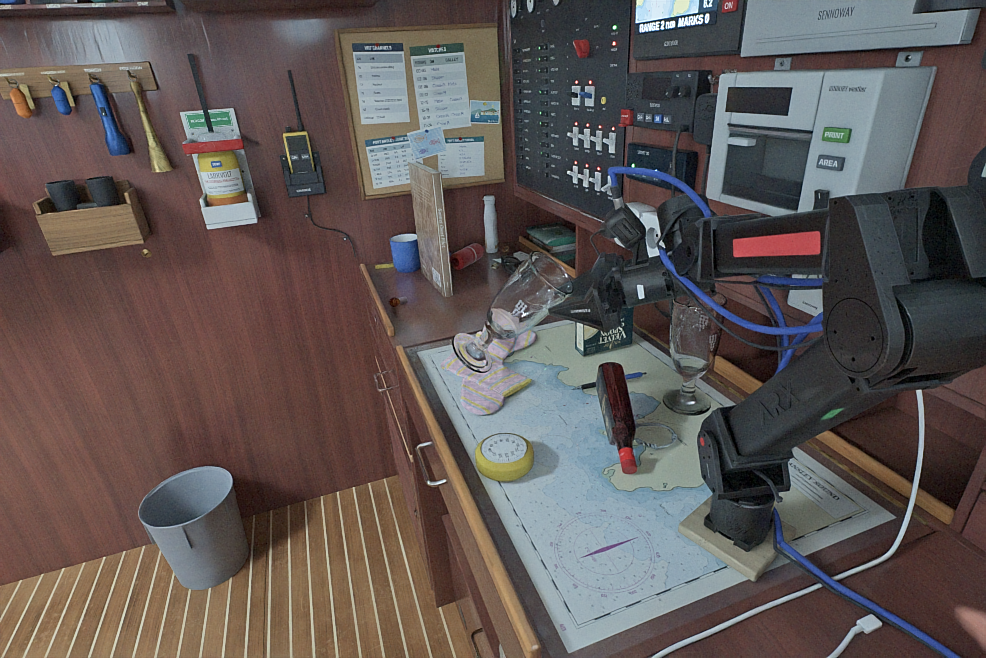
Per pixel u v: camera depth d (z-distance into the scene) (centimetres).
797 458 72.4
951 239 35.5
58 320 135.9
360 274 158.1
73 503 156.0
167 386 151.8
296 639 137.7
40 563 159.8
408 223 156.9
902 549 58.0
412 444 119.1
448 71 143.2
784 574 56.5
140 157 128.1
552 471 72.9
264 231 144.3
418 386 90.0
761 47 67.4
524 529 64.0
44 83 115.9
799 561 55.5
